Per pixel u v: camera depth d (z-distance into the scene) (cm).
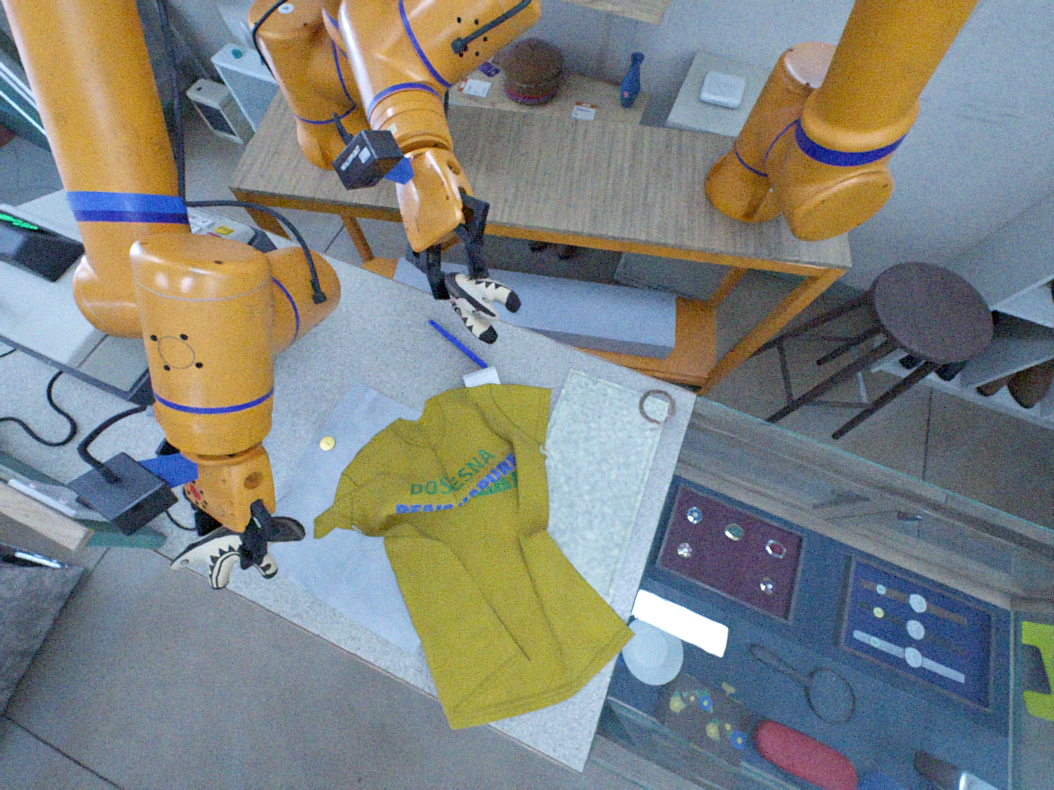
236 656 141.4
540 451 71.9
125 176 43.0
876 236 161.9
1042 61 106.9
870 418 172.3
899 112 61.7
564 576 64.8
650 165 107.1
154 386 38.6
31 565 139.0
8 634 128.9
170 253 33.2
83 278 45.9
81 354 56.9
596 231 99.6
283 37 80.6
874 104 60.5
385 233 204.1
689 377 163.1
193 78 229.0
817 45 79.6
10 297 60.4
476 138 110.0
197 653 141.6
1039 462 166.3
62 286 59.7
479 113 113.3
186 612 146.0
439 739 133.7
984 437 169.7
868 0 52.9
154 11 190.7
